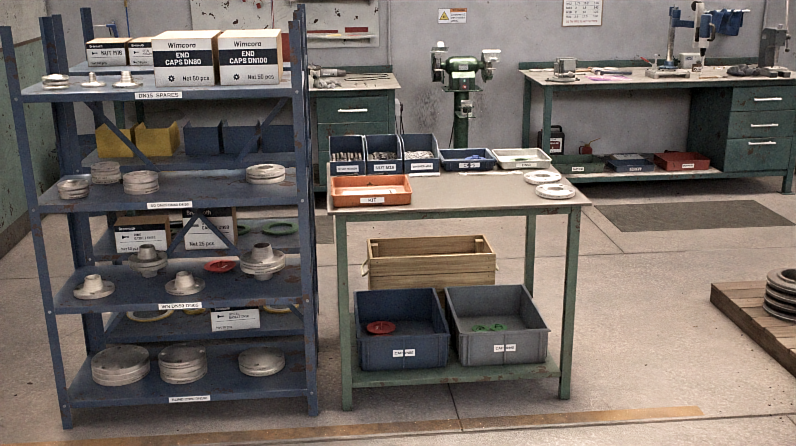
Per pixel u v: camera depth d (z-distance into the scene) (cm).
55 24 329.2
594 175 606.3
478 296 384.6
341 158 358.3
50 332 310.2
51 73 323.1
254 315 379.0
